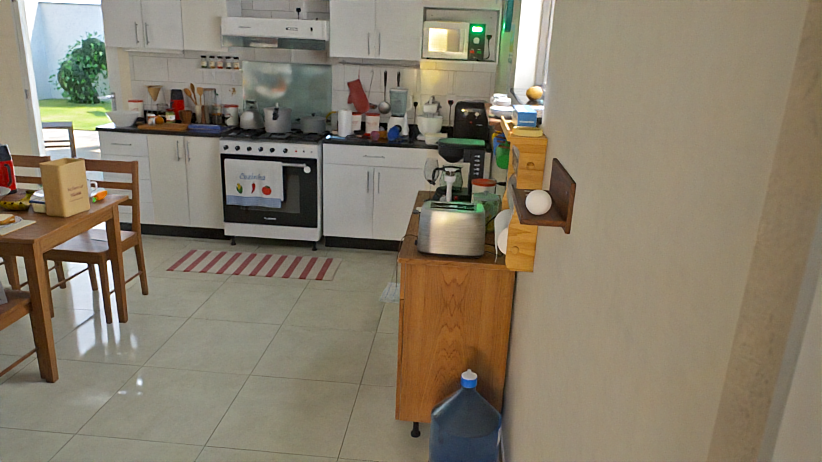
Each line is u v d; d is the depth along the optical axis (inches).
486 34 190.55
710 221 25.09
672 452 27.56
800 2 19.38
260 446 102.10
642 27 36.51
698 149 26.82
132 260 179.55
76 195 120.62
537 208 55.32
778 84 20.40
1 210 121.42
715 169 24.93
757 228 18.01
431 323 98.03
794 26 19.64
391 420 110.44
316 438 104.70
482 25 177.68
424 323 98.14
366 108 198.48
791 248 16.14
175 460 97.98
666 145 30.97
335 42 184.79
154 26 187.93
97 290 158.56
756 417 17.37
